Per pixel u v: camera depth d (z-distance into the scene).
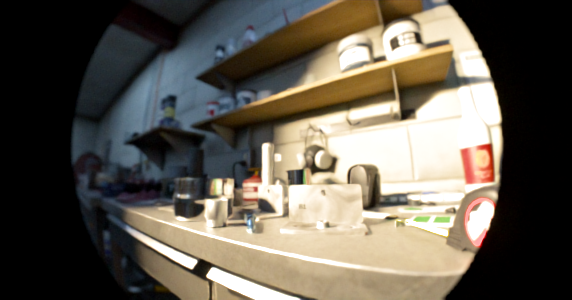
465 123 0.394
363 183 0.468
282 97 0.741
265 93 0.872
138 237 0.412
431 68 0.534
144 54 2.329
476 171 0.360
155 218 0.354
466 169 0.387
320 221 0.275
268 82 1.066
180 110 1.611
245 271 0.207
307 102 0.792
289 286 0.175
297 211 0.315
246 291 0.213
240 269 0.211
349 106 0.792
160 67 2.004
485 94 0.513
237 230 0.278
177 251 0.322
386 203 0.526
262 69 1.088
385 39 0.604
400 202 0.506
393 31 0.567
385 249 0.177
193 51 1.665
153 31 1.755
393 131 0.681
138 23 1.613
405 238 0.206
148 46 2.191
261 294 0.204
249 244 0.211
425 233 0.216
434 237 0.195
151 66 2.333
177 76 1.769
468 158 0.380
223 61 1.000
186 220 0.336
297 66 0.969
